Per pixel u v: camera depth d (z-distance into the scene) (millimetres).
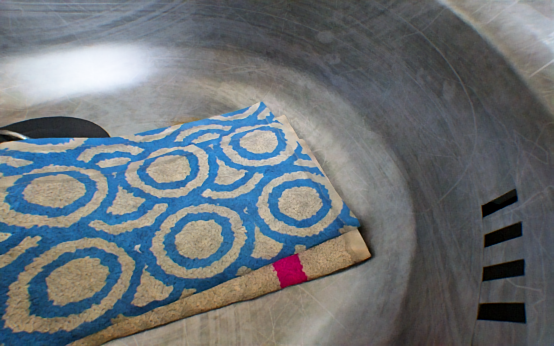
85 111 299
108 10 267
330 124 275
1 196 202
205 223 225
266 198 236
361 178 248
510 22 136
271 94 302
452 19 153
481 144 143
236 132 281
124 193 230
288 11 240
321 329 191
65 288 196
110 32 284
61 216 207
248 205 233
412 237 193
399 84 203
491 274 126
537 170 110
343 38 226
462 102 156
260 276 209
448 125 169
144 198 229
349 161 260
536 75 120
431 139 185
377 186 234
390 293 181
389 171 229
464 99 155
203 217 228
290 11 239
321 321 195
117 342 192
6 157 224
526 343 88
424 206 190
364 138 251
